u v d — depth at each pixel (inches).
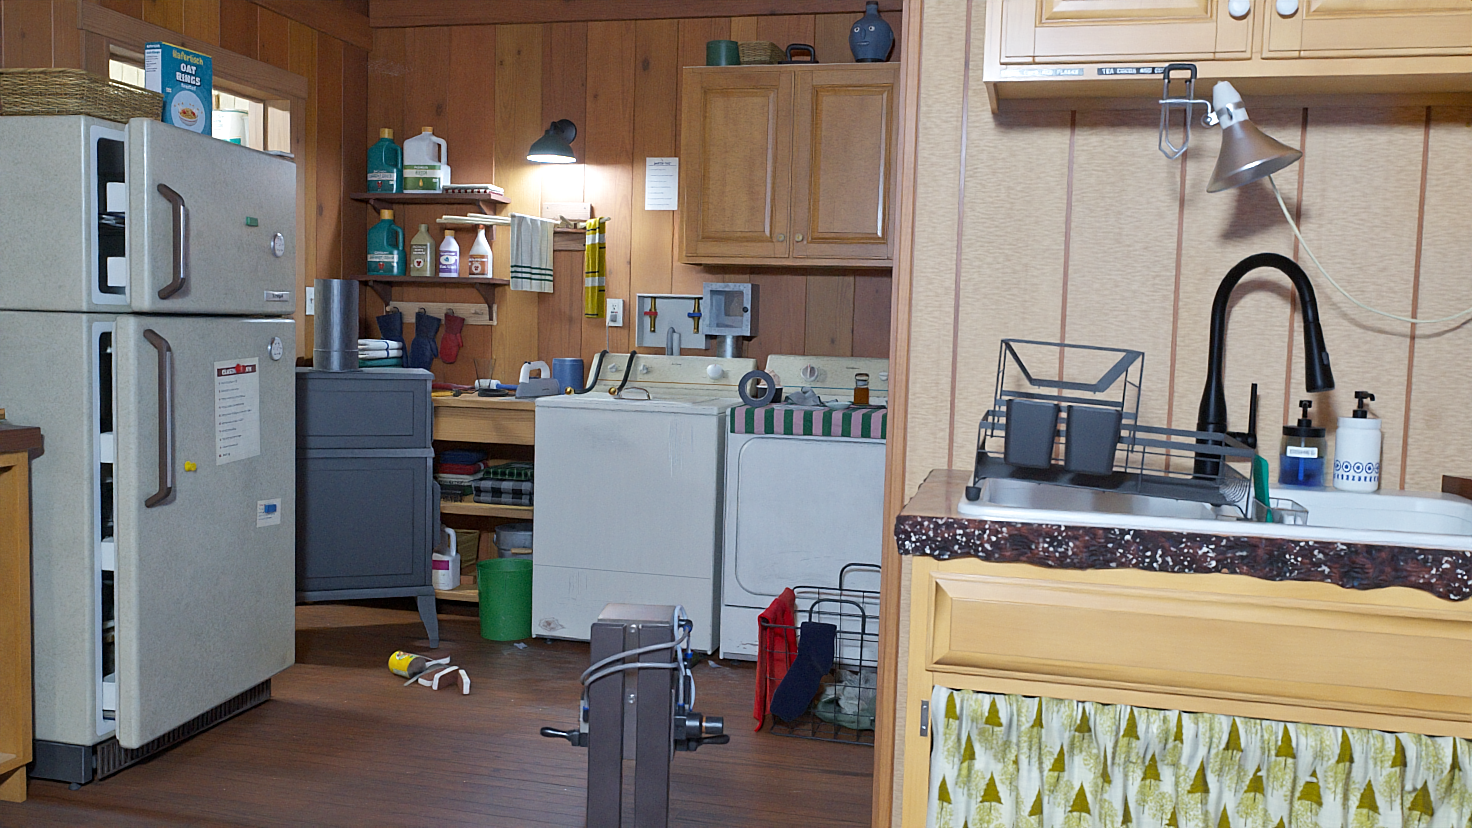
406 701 148.91
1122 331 90.31
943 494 79.34
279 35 186.73
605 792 85.31
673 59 198.07
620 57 200.18
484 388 197.02
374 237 206.42
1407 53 73.36
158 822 111.92
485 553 211.84
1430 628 64.07
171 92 134.92
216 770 124.92
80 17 147.61
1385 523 81.71
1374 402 86.53
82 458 115.79
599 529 172.61
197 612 125.59
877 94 178.32
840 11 190.04
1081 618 68.18
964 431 93.53
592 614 173.71
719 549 172.07
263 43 183.03
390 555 171.14
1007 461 70.58
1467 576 63.54
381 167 205.70
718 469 169.45
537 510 174.69
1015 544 69.02
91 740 118.01
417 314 209.67
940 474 90.21
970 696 70.43
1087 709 68.89
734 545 166.62
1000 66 79.57
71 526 116.60
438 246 210.15
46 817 112.28
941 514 70.75
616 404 170.53
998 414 83.71
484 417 187.97
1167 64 77.14
